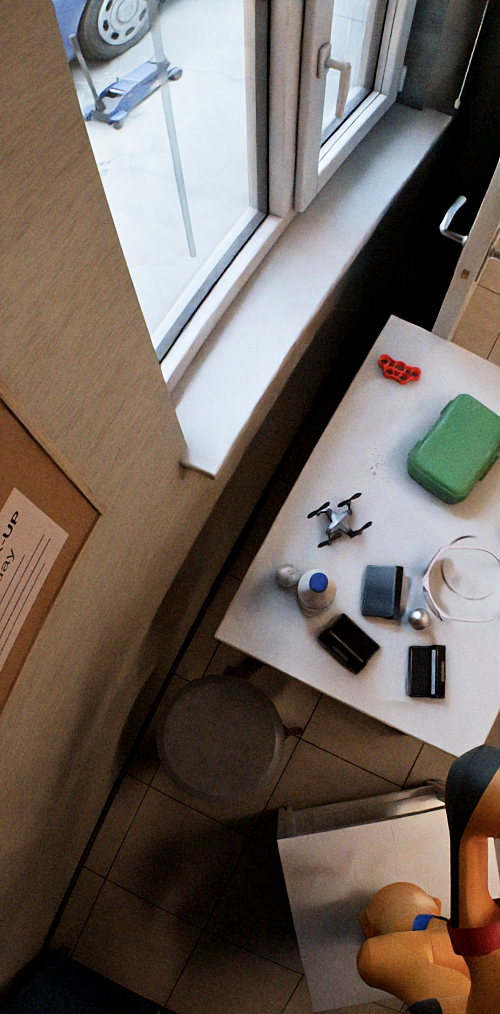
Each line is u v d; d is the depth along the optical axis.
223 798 1.609
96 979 1.797
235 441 1.181
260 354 1.201
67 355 0.630
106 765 1.744
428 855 1.535
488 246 1.131
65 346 0.616
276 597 1.390
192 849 2.021
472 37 1.276
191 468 1.181
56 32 0.310
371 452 1.443
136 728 1.925
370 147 1.289
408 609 1.407
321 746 2.091
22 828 1.216
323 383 2.131
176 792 2.040
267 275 1.224
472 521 1.441
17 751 1.027
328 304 1.611
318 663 1.380
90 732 1.440
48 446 0.658
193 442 1.171
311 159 1.067
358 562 1.411
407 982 1.072
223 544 1.913
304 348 1.629
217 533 1.769
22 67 0.311
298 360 1.638
